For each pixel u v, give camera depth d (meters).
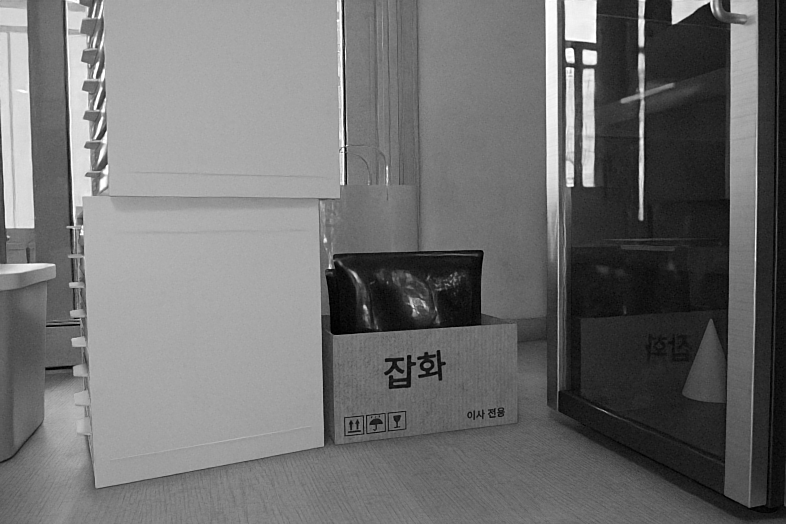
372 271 0.969
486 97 1.658
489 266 1.683
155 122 0.759
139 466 0.779
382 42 1.583
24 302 0.901
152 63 0.754
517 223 1.701
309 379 0.885
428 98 1.612
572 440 0.908
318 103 0.863
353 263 0.972
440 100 1.621
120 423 0.767
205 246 0.808
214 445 0.823
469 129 1.648
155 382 0.785
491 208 1.677
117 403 0.764
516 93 1.682
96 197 0.744
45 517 0.680
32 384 0.953
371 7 1.701
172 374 0.795
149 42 0.751
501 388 0.984
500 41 1.662
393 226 1.209
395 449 0.884
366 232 1.186
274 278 0.855
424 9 1.597
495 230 1.683
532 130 1.701
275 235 0.853
